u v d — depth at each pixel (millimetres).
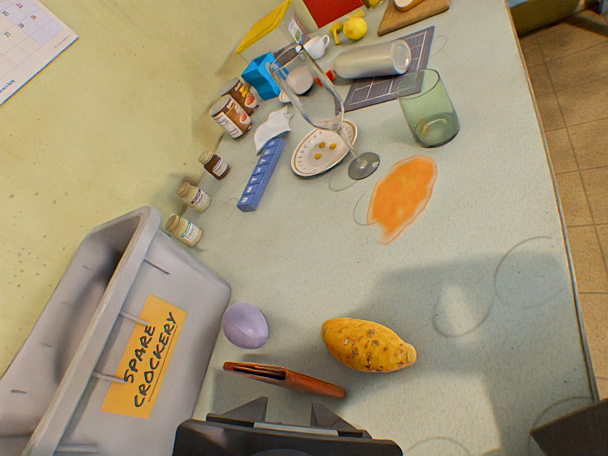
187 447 123
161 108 859
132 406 358
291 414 347
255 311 420
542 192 309
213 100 1016
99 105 718
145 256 401
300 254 483
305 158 604
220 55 1055
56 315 503
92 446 312
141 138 805
